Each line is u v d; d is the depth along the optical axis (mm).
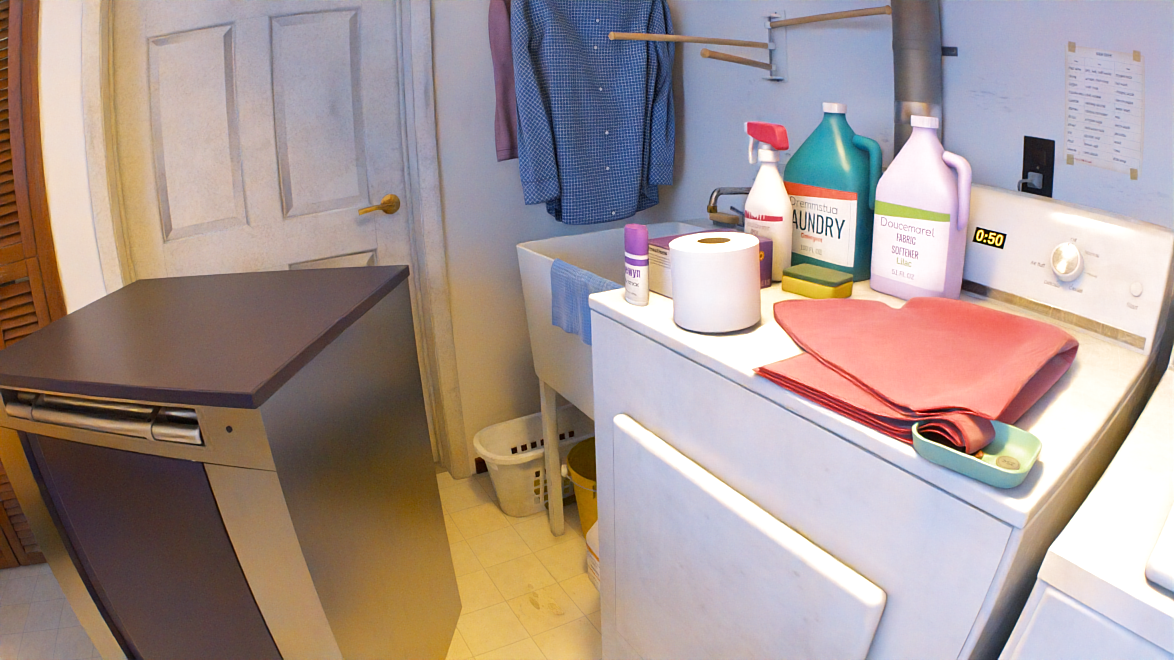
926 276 825
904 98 1068
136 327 934
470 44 1755
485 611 1513
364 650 919
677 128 1883
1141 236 630
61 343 865
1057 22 802
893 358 626
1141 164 730
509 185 1946
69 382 708
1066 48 804
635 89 1675
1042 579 343
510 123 1679
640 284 874
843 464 558
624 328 873
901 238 850
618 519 937
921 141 802
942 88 1078
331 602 831
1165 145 677
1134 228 642
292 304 1016
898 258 863
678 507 780
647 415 862
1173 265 609
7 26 1030
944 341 662
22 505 843
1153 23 626
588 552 1590
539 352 1587
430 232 1852
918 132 805
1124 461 407
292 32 1596
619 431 881
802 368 639
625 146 1718
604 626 1146
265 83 1602
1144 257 622
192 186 1576
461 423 2067
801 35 1372
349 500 934
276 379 736
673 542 806
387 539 1077
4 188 1172
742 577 682
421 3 1633
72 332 924
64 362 776
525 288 1565
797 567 595
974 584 428
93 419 734
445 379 2003
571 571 1665
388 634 1030
